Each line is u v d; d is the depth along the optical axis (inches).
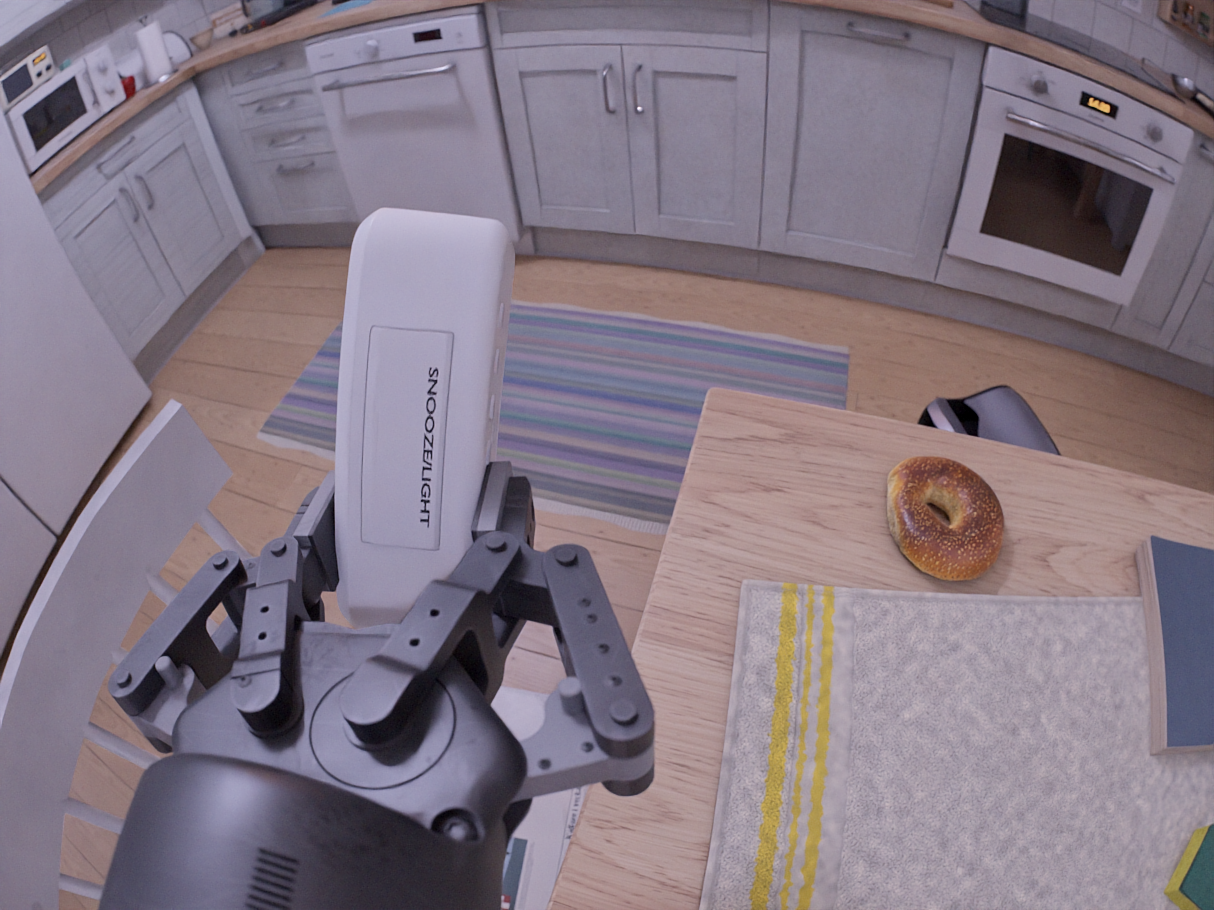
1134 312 51.41
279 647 4.76
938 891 10.53
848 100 48.64
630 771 4.52
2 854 6.74
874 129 50.00
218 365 70.92
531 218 70.20
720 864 11.84
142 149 56.31
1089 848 10.07
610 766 4.50
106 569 12.90
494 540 6.18
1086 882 9.48
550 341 66.37
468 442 6.84
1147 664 12.79
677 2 45.63
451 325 6.57
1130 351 57.60
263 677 4.35
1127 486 16.82
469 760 4.16
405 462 6.73
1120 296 49.55
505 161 64.01
